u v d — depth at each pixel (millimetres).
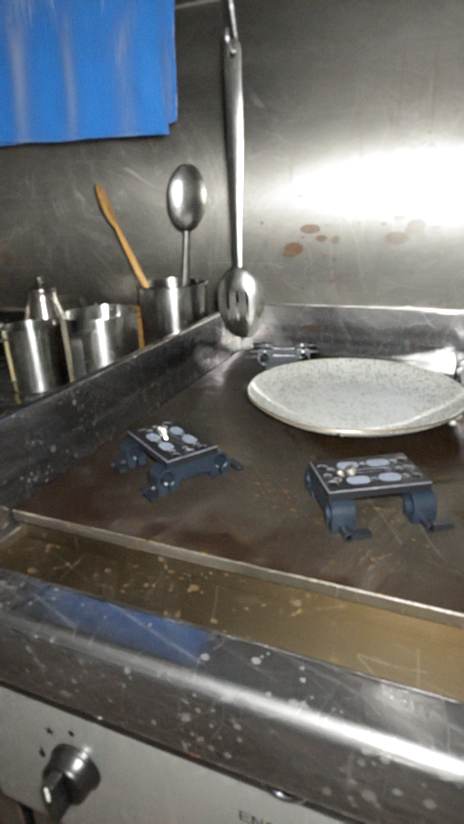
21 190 1074
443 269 827
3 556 467
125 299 1072
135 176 969
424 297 852
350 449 578
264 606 398
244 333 685
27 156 1041
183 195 764
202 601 405
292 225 892
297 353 814
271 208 895
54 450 536
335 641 364
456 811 256
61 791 405
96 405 593
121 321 744
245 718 292
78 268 1089
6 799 587
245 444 601
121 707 334
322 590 383
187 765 372
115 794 425
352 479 449
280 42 802
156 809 409
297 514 464
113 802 430
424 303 856
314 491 476
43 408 514
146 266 1027
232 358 931
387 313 869
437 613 353
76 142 990
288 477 526
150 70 595
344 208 851
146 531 447
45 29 624
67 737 422
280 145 854
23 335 798
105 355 747
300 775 291
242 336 691
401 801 268
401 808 270
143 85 601
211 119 881
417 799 263
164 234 988
